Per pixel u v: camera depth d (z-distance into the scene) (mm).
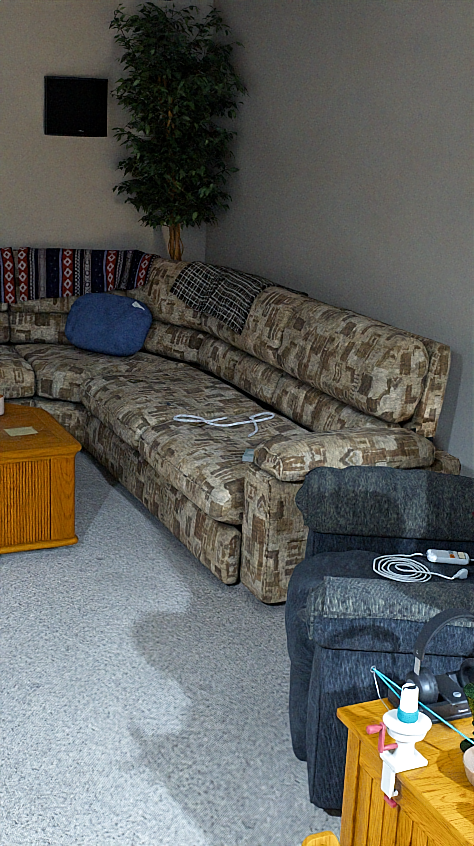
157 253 6923
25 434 4510
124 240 6812
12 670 3596
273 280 6194
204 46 6152
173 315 5992
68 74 6402
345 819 2352
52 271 6197
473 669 2318
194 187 6496
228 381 5583
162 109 6431
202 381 5560
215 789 3018
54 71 6365
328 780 2769
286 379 5044
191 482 4340
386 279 5124
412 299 4941
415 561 3344
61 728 3278
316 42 5545
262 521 3998
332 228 5545
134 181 6577
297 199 5860
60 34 6323
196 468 4359
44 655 3701
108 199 6700
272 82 6017
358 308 5374
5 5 6159
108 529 4806
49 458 4378
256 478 4024
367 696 2695
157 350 6108
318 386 4717
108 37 6438
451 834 1993
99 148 6593
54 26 6297
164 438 4704
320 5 5480
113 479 5439
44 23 6270
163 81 6429
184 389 5416
